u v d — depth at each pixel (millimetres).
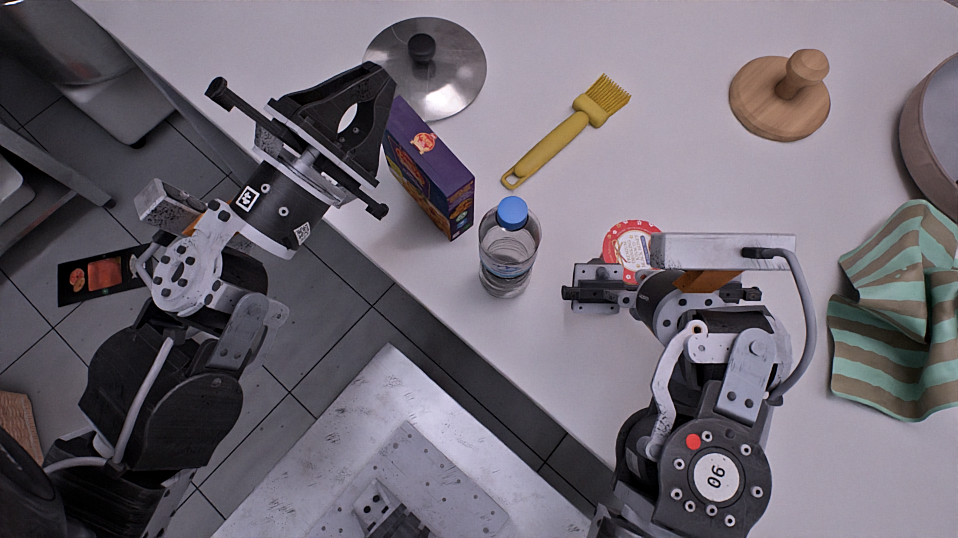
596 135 697
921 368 581
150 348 357
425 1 769
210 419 354
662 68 731
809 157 687
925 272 562
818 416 583
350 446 845
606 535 310
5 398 1246
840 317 615
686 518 294
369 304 1408
